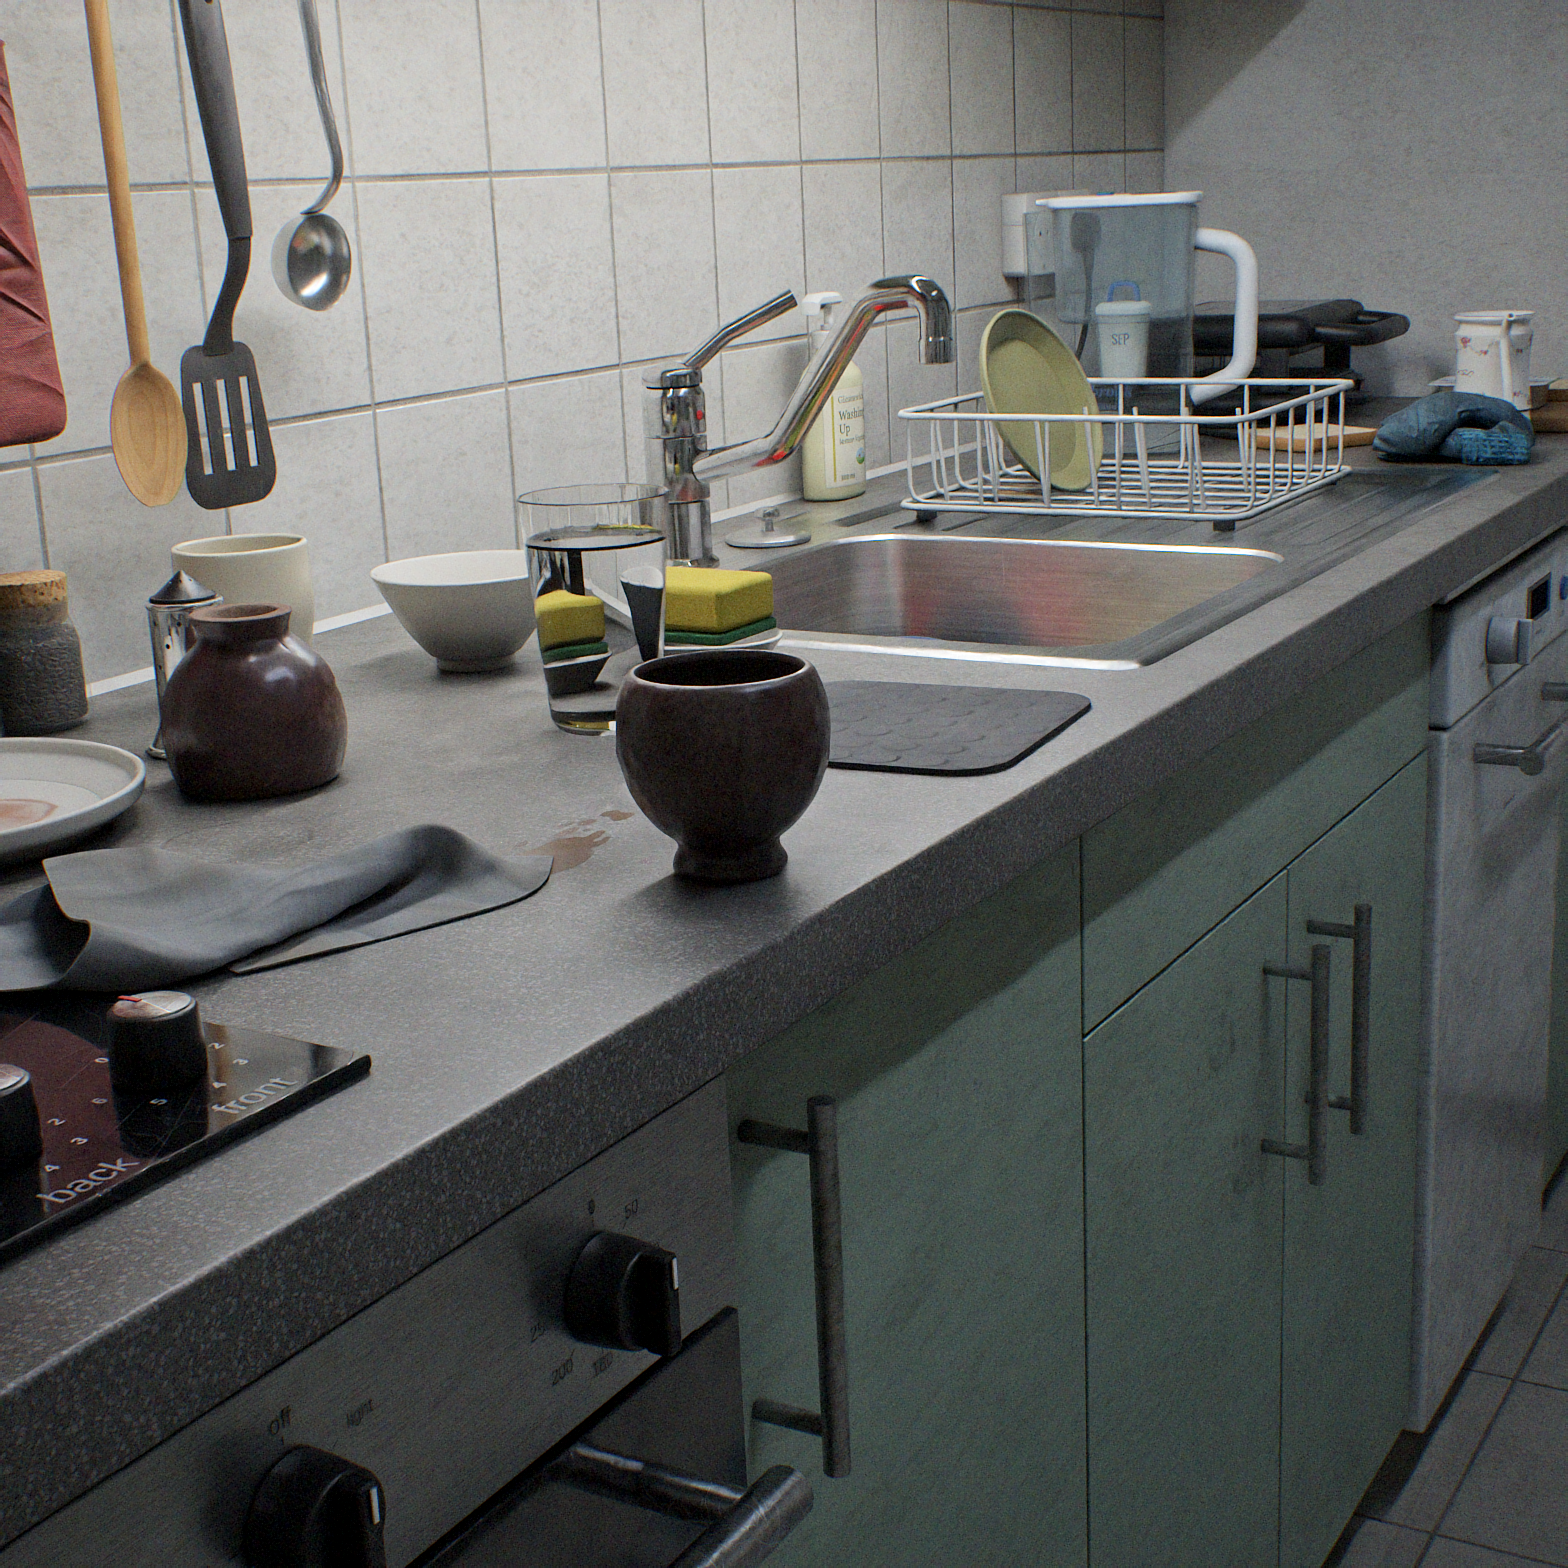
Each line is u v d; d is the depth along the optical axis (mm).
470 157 1630
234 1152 700
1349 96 2624
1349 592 1506
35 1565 599
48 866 913
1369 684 1678
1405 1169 1903
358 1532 664
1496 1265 2192
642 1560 862
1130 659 1315
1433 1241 1961
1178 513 1789
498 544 1700
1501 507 1828
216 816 1084
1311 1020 1516
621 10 1771
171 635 1186
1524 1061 2215
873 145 2133
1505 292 2590
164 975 844
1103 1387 1339
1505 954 2099
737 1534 809
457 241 1627
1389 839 1765
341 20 1503
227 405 1391
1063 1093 1243
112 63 1262
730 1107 936
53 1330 594
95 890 897
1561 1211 2642
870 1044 1039
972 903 1025
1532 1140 2284
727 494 1969
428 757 1179
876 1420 1081
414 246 1587
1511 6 2514
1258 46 2662
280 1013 818
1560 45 2498
